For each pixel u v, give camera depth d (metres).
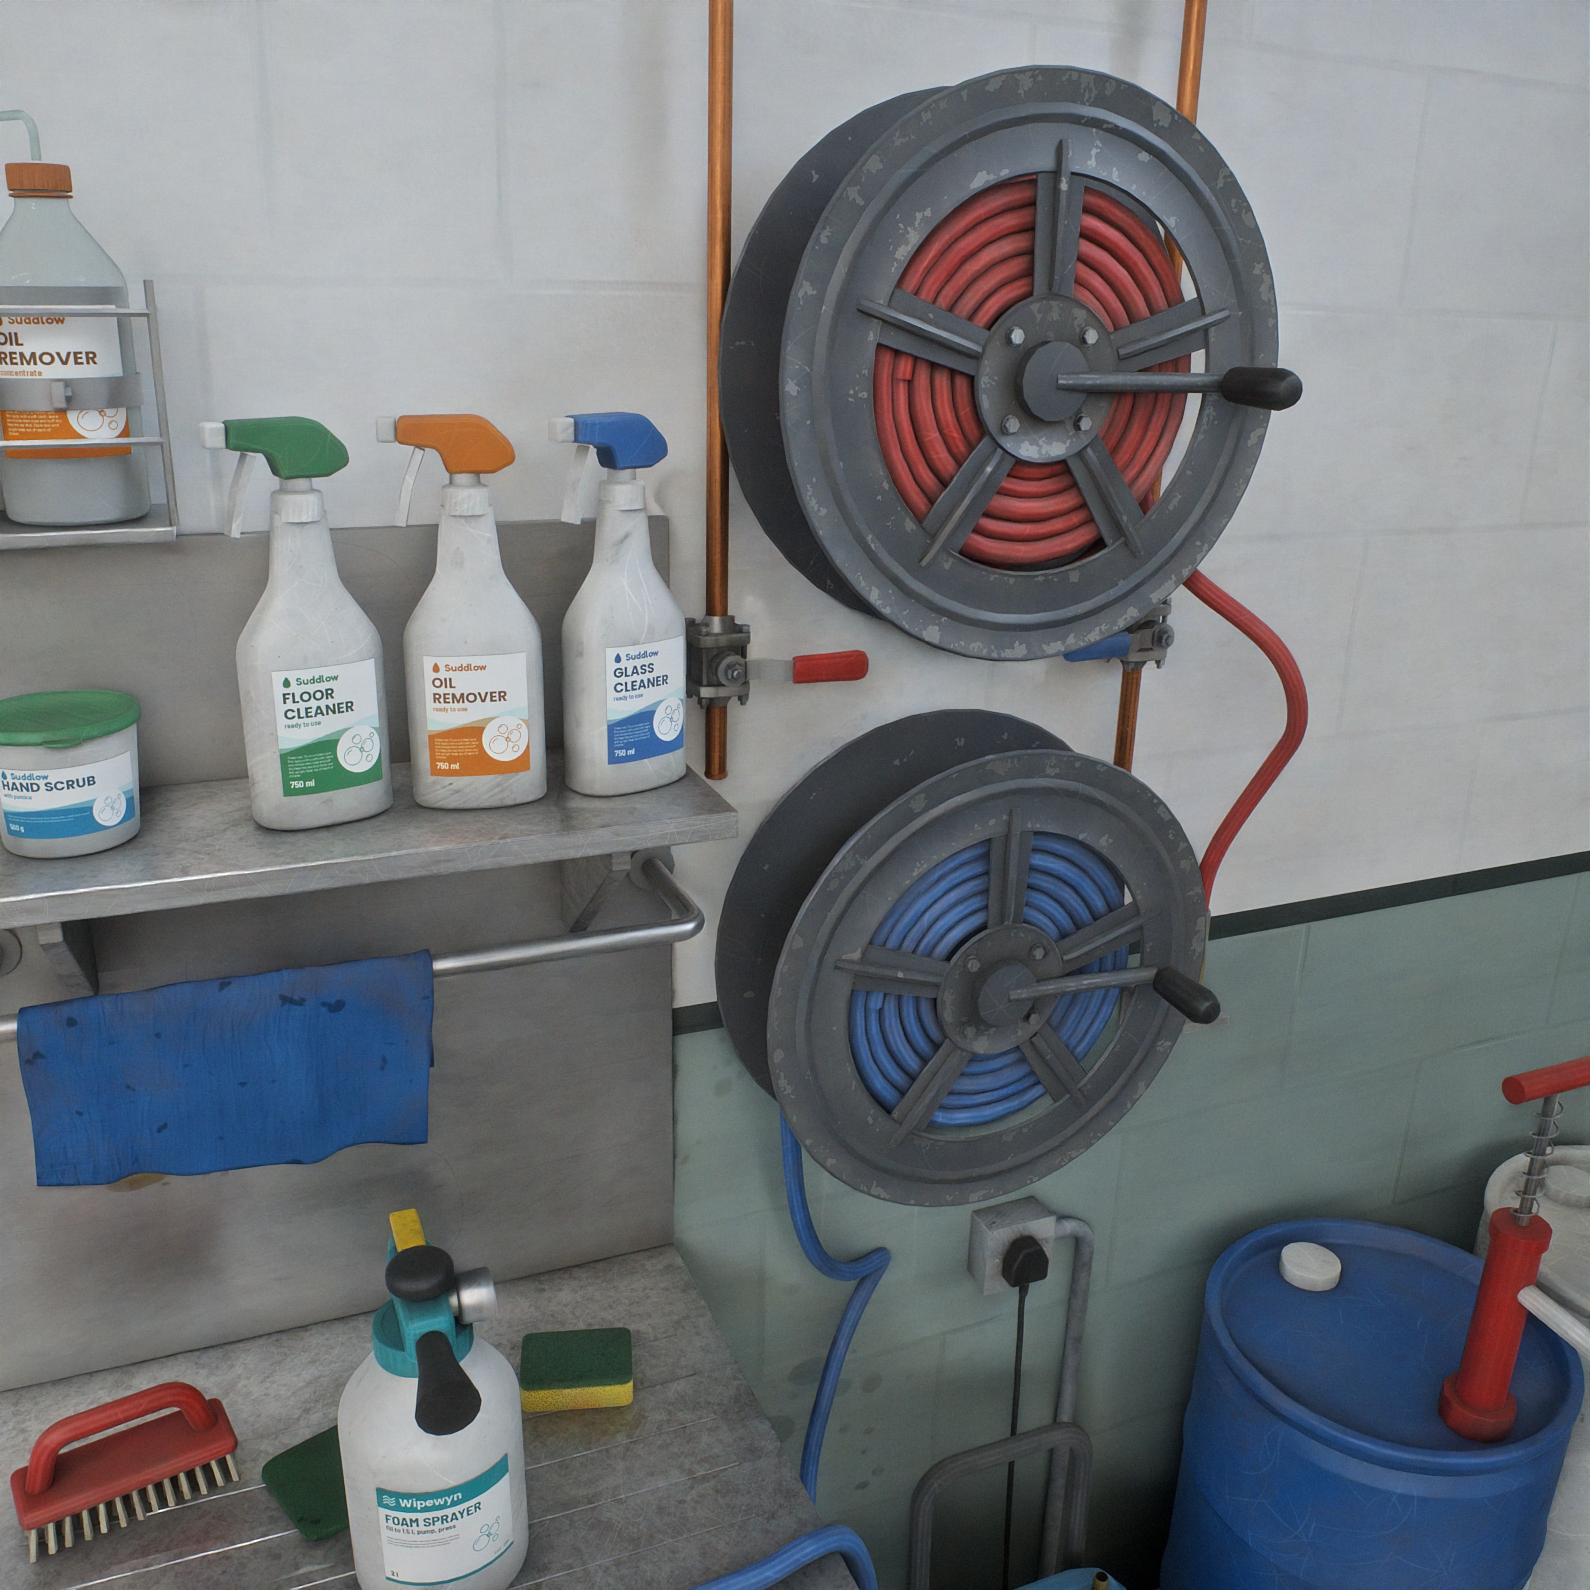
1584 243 1.493
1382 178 1.369
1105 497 1.142
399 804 1.067
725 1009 1.314
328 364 1.062
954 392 1.080
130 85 0.956
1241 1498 1.494
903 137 0.989
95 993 1.089
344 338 1.060
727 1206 1.454
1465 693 1.633
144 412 1.024
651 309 1.141
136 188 0.977
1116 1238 1.693
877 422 1.058
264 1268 1.258
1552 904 1.815
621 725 1.076
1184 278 1.320
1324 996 1.700
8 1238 1.159
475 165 1.057
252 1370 1.236
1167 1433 1.851
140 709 0.979
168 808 1.047
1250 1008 1.657
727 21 1.052
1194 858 1.301
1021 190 1.044
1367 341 1.423
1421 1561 1.396
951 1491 1.724
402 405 1.091
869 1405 1.623
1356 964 1.705
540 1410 1.199
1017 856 1.219
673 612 1.087
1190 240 1.101
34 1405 1.186
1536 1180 1.331
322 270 1.040
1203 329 1.128
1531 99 1.408
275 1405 1.197
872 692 1.330
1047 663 1.396
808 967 1.176
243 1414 1.186
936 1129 1.529
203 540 1.052
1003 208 1.044
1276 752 1.373
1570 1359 1.484
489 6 1.026
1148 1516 1.893
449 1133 1.287
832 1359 1.502
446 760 1.042
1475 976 1.799
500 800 1.061
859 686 1.323
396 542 1.107
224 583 1.067
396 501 1.112
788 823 1.277
